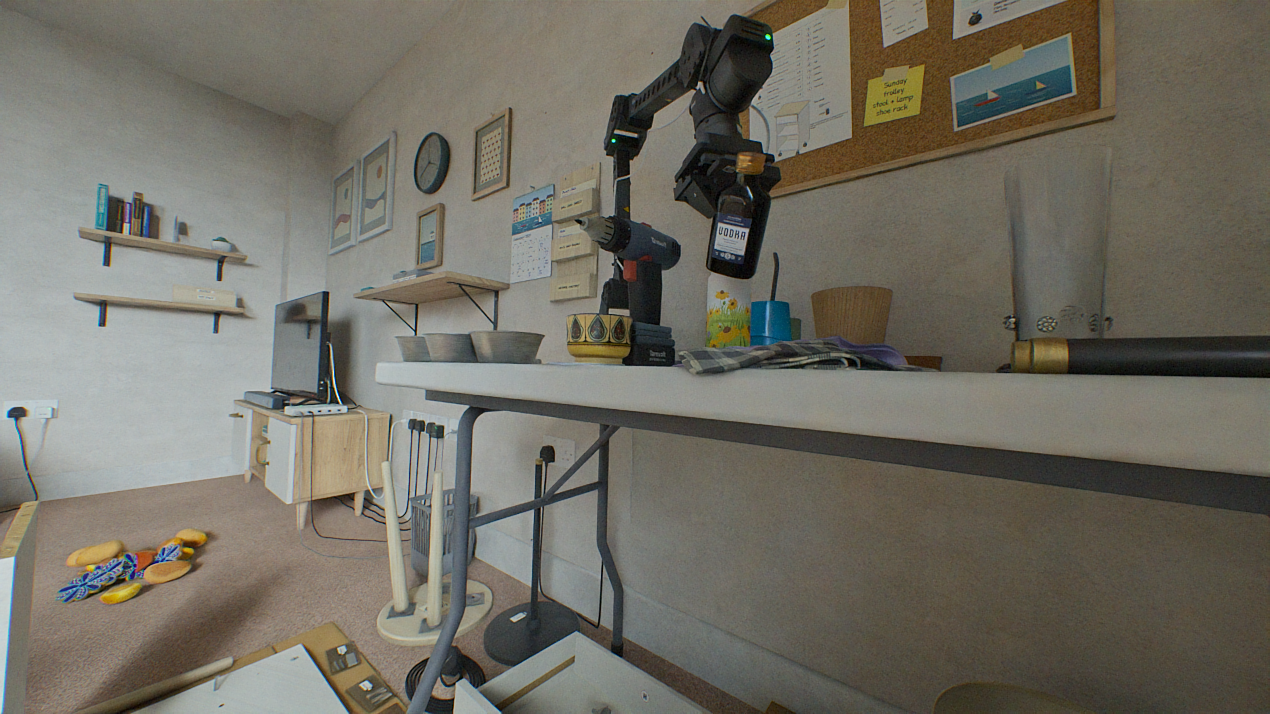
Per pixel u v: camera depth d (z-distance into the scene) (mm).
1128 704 575
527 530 1383
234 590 1273
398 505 1943
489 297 1583
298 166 2676
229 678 893
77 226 2095
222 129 2512
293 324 2278
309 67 2281
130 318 2229
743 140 496
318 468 1752
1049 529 630
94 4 1907
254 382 2624
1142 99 592
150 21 1996
